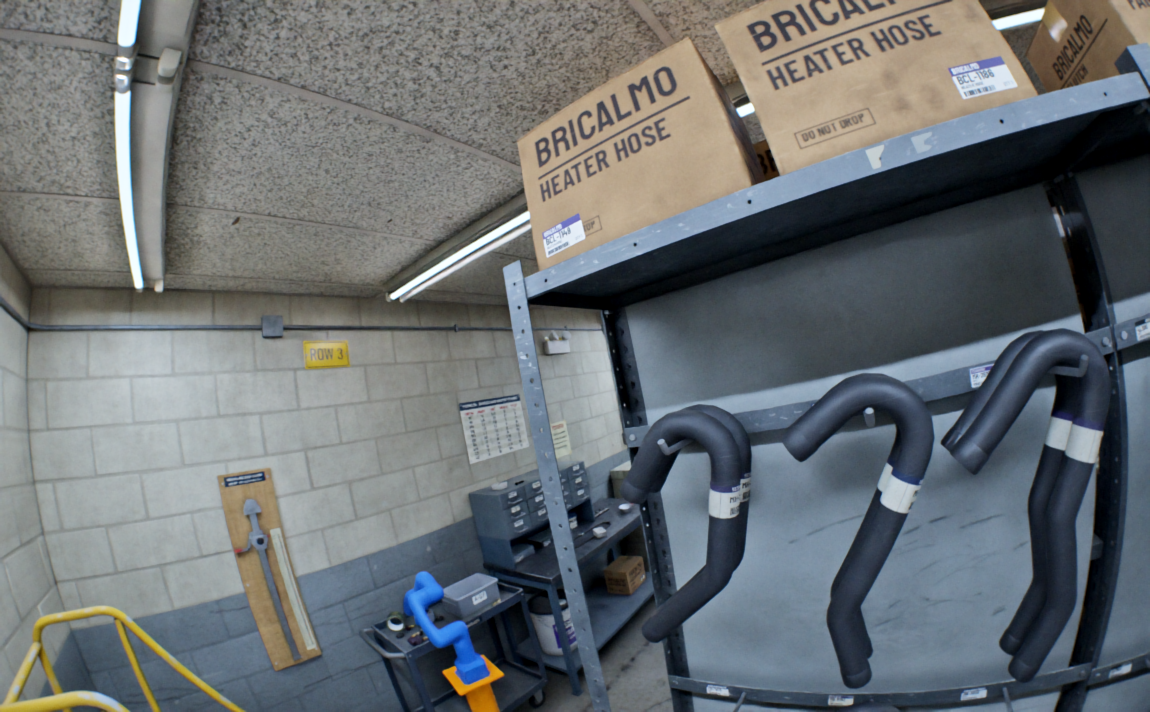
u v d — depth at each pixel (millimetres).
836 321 606
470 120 947
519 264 620
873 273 566
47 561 583
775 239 630
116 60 305
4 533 374
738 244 628
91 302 977
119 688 616
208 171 772
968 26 249
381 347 2186
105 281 987
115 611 476
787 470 653
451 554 2189
